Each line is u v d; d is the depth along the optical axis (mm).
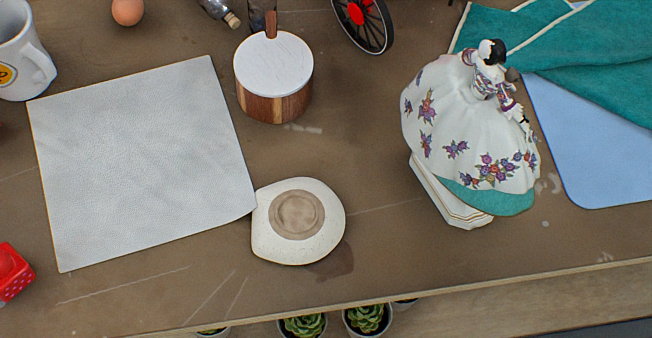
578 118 1088
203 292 960
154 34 1142
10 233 991
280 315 960
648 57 1127
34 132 1058
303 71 1031
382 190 1031
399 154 1058
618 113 1083
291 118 1073
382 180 1038
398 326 1551
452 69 870
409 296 978
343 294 963
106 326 938
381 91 1105
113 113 1075
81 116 1072
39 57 1005
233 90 1100
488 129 837
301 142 1063
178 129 1066
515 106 831
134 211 1007
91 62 1116
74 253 978
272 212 982
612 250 999
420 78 913
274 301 957
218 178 1032
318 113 1085
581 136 1074
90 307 948
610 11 1175
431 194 1020
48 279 963
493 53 791
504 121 837
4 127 1063
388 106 1093
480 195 885
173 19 1156
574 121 1085
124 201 1013
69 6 1163
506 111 834
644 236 1009
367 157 1054
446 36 1153
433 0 1184
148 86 1097
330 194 1009
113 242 986
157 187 1024
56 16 1153
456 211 989
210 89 1097
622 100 1092
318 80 1111
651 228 1015
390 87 1108
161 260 978
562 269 991
